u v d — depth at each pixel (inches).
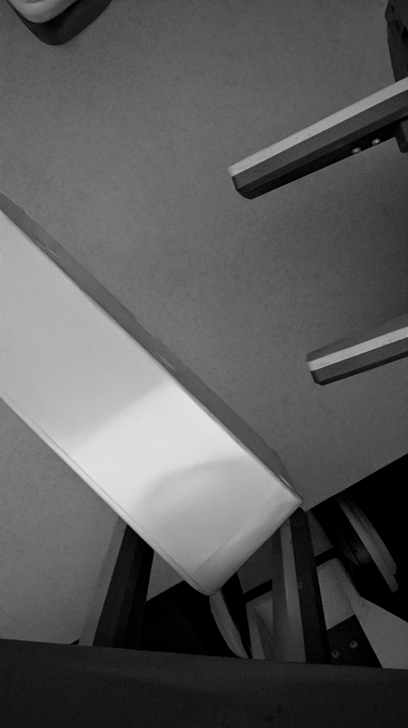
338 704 3.91
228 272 19.01
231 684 4.01
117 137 18.70
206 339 19.19
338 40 18.41
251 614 20.67
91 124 18.67
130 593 5.31
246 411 19.37
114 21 18.41
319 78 18.51
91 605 5.08
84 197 18.85
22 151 18.75
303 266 18.98
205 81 18.54
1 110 18.65
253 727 3.75
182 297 19.09
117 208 18.87
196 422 5.60
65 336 5.70
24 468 19.57
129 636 5.21
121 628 4.92
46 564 19.83
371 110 6.17
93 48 18.48
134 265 19.01
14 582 19.88
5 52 18.51
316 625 4.99
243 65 18.50
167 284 19.06
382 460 19.47
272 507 5.55
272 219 18.87
